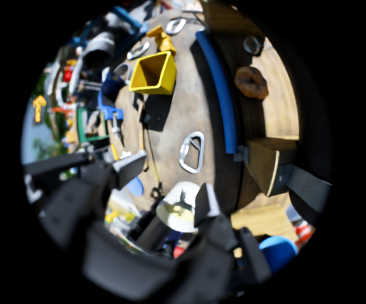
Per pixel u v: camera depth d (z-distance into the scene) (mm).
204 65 158
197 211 58
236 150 165
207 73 163
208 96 180
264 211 159
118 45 174
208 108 188
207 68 158
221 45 118
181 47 155
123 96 270
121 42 164
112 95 272
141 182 337
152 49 181
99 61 155
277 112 121
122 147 331
